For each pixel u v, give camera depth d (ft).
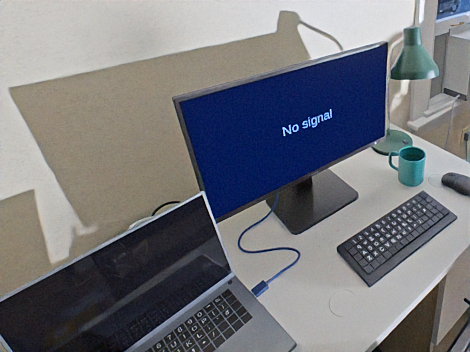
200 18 2.633
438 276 2.514
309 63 2.582
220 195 2.461
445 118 5.726
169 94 2.663
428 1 4.363
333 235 2.851
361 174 3.559
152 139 2.688
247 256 2.670
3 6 1.909
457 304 3.238
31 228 2.340
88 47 2.226
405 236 2.778
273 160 2.667
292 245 2.762
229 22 2.795
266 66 3.161
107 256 1.888
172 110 2.718
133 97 2.500
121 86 2.425
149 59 2.489
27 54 2.040
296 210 3.043
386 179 3.487
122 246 1.936
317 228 2.919
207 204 2.273
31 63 2.065
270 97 2.454
